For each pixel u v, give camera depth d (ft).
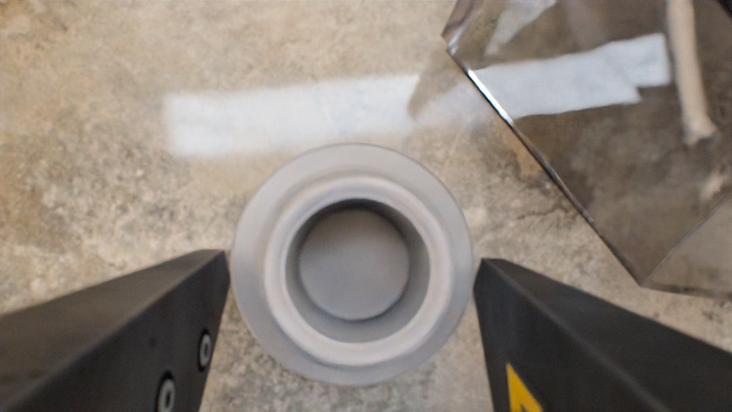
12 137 0.427
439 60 0.443
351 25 0.442
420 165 0.414
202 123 0.433
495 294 0.343
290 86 0.437
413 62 0.442
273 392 0.421
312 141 0.435
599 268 0.436
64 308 0.233
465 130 0.440
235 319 0.424
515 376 0.293
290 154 0.434
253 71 0.437
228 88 0.435
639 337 0.221
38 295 0.420
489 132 0.440
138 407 0.235
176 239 0.426
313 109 0.437
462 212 0.435
